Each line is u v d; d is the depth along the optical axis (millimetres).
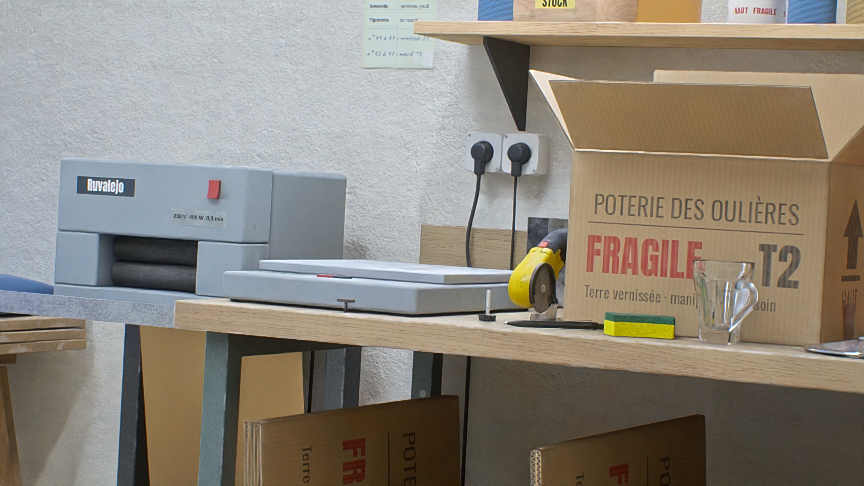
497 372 3477
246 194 3224
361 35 3607
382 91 3586
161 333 3576
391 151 3577
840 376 2400
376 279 2877
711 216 2631
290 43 3677
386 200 3581
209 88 3759
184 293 3311
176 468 3617
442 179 3529
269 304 2867
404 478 3235
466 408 3442
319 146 3647
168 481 3632
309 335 2745
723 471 3285
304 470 2958
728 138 2595
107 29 3870
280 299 2838
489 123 3487
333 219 3472
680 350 2495
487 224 3488
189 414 3580
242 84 3725
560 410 3421
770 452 3248
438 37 3381
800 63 3229
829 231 2573
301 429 2953
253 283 2859
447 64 3526
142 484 3675
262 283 2852
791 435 3232
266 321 2778
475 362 3497
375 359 3590
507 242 3425
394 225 3573
